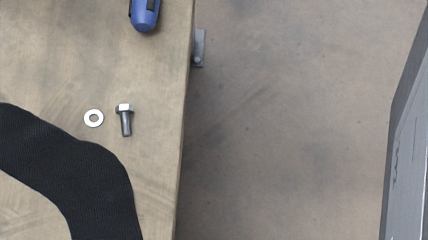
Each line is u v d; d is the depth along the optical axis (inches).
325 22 84.87
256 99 81.59
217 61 83.12
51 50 43.36
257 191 78.04
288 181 78.43
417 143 26.62
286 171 78.80
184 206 77.44
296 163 79.11
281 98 81.65
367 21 84.94
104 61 43.14
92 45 43.49
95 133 41.63
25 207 40.17
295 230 76.65
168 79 42.78
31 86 42.58
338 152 79.56
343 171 78.84
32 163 40.82
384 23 84.86
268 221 76.95
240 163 79.07
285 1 85.76
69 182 40.51
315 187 78.22
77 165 40.81
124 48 43.44
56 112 42.05
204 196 77.82
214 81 82.29
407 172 27.73
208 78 82.41
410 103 29.20
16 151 40.99
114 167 40.83
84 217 39.85
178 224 76.79
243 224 76.83
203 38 83.72
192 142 79.84
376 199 77.82
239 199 77.73
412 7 85.58
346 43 83.98
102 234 39.54
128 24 43.97
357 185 78.33
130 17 43.33
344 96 81.77
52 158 40.95
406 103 30.19
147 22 42.69
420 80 27.80
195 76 82.49
